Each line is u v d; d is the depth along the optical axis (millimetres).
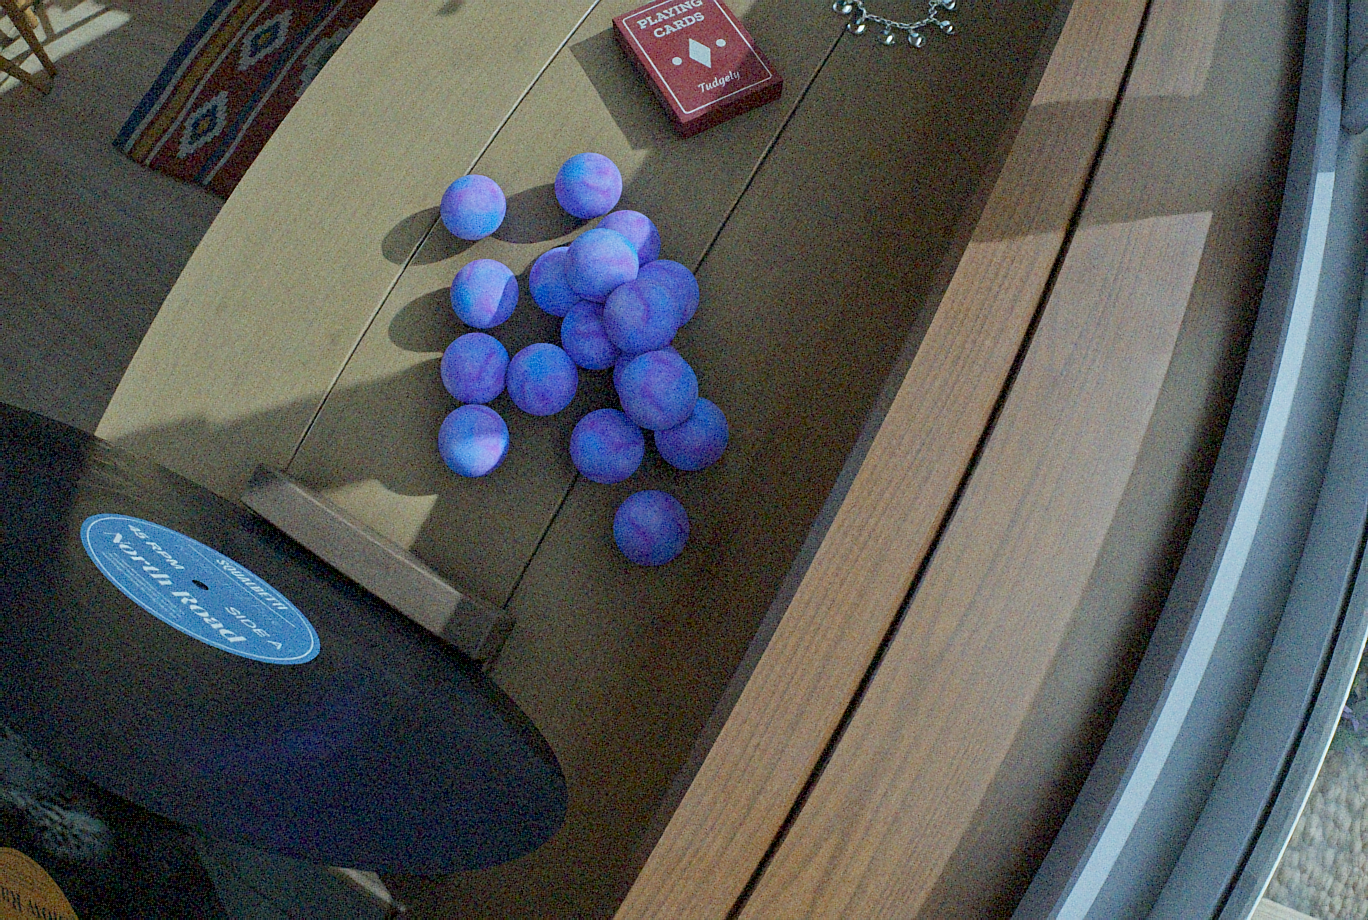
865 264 460
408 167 476
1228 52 323
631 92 483
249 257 467
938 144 475
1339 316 279
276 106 1389
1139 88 317
